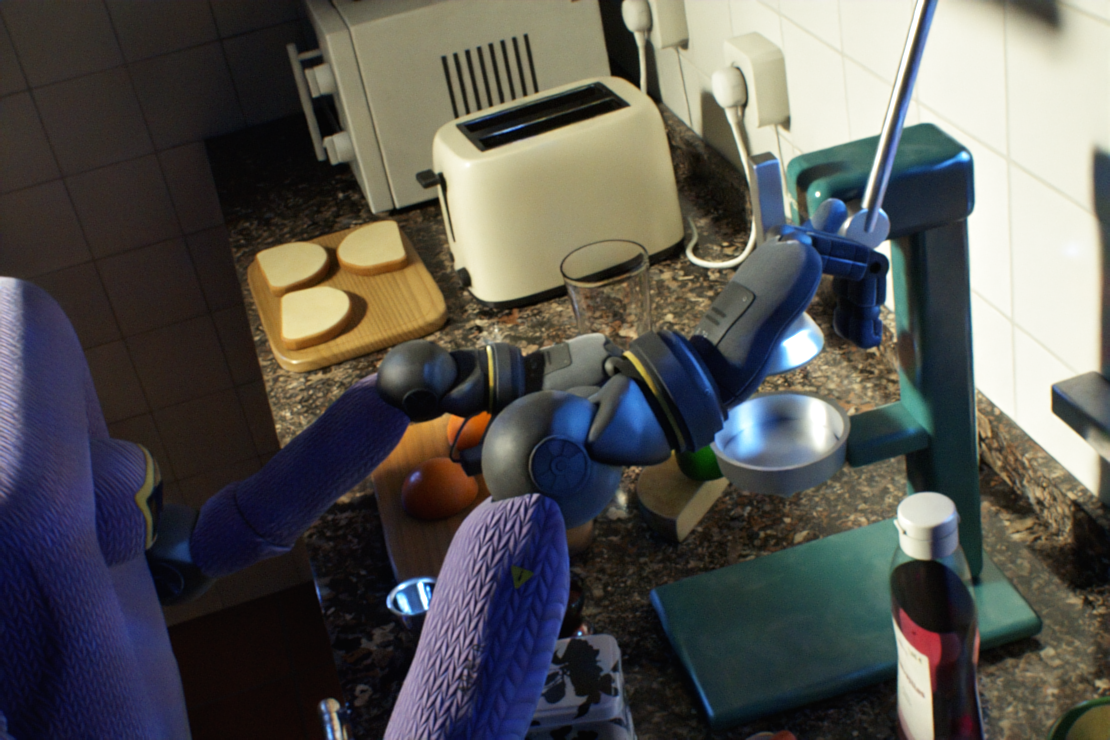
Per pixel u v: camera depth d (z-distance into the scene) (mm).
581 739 1065
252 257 2030
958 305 1074
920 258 1050
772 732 1139
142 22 2341
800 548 1279
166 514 1356
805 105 1592
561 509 746
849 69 1454
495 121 1793
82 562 938
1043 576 1230
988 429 1343
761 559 1276
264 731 2566
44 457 961
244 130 2453
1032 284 1228
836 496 1368
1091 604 1194
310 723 2563
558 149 1699
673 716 1171
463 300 1818
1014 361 1300
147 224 2490
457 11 1944
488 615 738
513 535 740
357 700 1250
